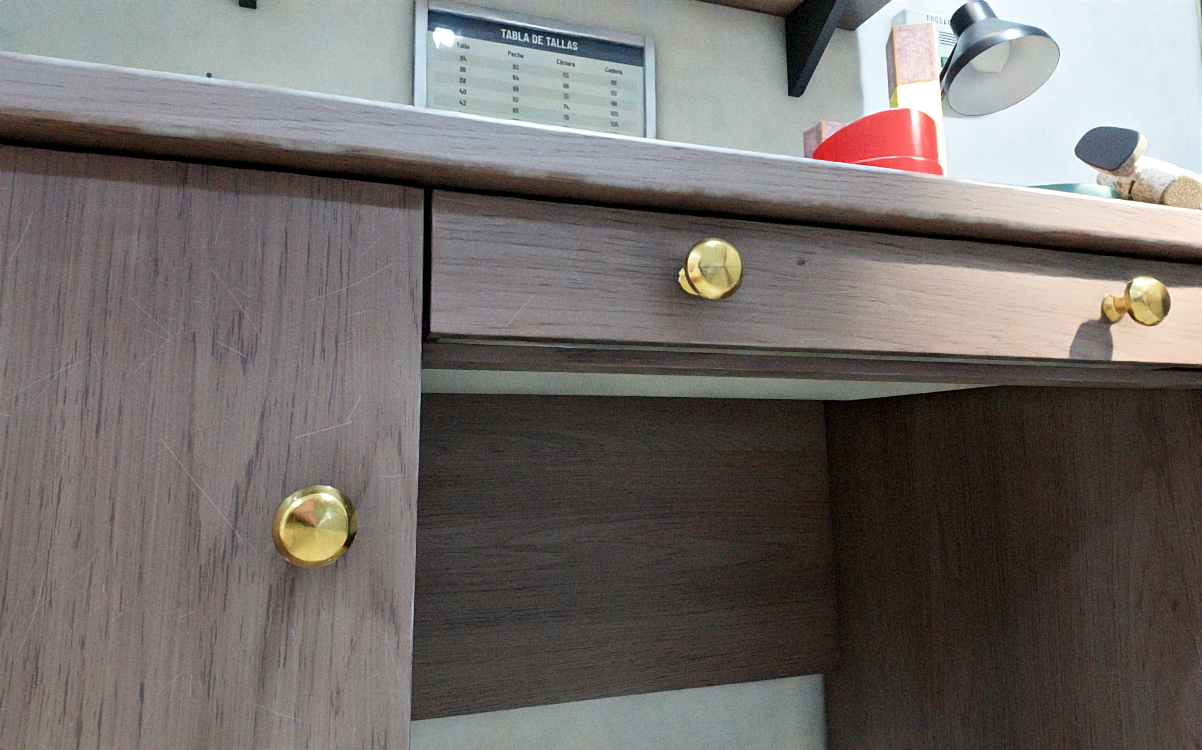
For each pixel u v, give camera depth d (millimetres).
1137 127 1436
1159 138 1451
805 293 453
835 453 1042
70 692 311
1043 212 493
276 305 357
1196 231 538
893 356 537
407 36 1004
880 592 952
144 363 337
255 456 345
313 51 962
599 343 421
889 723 929
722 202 428
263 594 339
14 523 313
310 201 369
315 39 965
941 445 868
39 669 309
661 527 966
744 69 1169
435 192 389
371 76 981
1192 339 553
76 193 338
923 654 882
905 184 460
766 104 1173
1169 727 632
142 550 326
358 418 362
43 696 308
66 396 325
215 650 330
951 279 489
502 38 1040
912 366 492
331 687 342
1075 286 523
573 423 948
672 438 988
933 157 584
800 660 1001
